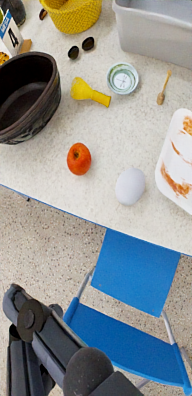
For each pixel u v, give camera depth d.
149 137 0.422
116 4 0.341
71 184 0.429
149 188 0.410
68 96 0.456
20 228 1.097
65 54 0.476
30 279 1.055
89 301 1.008
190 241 0.387
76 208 0.421
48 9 0.397
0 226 1.114
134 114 0.432
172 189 0.383
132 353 0.377
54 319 0.059
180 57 0.402
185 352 0.855
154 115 0.427
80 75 0.461
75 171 0.386
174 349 0.432
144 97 0.435
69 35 0.484
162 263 0.637
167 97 0.429
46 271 1.051
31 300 0.060
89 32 0.478
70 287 1.028
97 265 0.657
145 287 0.634
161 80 0.436
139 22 0.344
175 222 0.396
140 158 0.419
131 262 0.651
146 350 0.401
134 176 0.355
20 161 0.450
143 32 0.369
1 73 0.385
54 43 0.486
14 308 0.061
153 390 0.900
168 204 0.402
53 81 0.347
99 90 0.449
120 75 0.439
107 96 0.417
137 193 0.357
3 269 1.080
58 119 0.451
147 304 0.623
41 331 0.052
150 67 0.444
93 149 0.432
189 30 0.310
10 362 0.055
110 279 0.649
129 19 0.344
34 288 1.047
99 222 0.413
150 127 0.425
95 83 0.453
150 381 0.910
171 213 0.399
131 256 0.654
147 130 0.425
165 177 0.391
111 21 0.476
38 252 1.069
